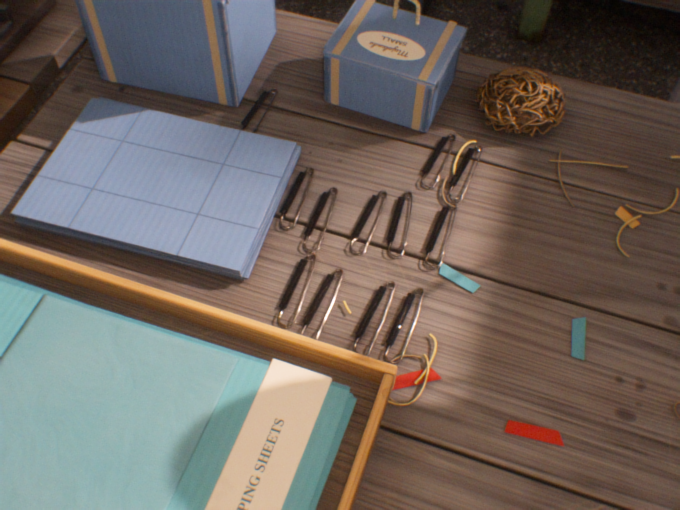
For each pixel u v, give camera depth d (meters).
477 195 0.666
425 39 0.692
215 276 0.612
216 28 0.651
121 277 0.610
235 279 0.610
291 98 0.736
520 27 1.994
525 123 0.687
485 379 0.560
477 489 0.512
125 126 0.684
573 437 0.534
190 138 0.676
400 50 0.682
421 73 0.663
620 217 0.651
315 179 0.674
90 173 0.650
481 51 1.997
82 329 0.559
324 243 0.633
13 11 0.845
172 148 0.668
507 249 0.631
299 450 0.507
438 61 0.674
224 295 0.601
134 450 0.505
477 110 0.729
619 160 0.692
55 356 0.546
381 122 0.718
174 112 0.723
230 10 0.646
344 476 0.509
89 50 0.774
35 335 0.556
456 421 0.540
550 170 0.684
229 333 0.570
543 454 0.527
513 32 2.045
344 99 0.719
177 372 0.539
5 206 0.652
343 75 0.695
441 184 0.673
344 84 0.703
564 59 1.982
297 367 0.543
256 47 0.740
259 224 0.619
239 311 0.593
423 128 0.705
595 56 1.990
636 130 0.715
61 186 0.641
